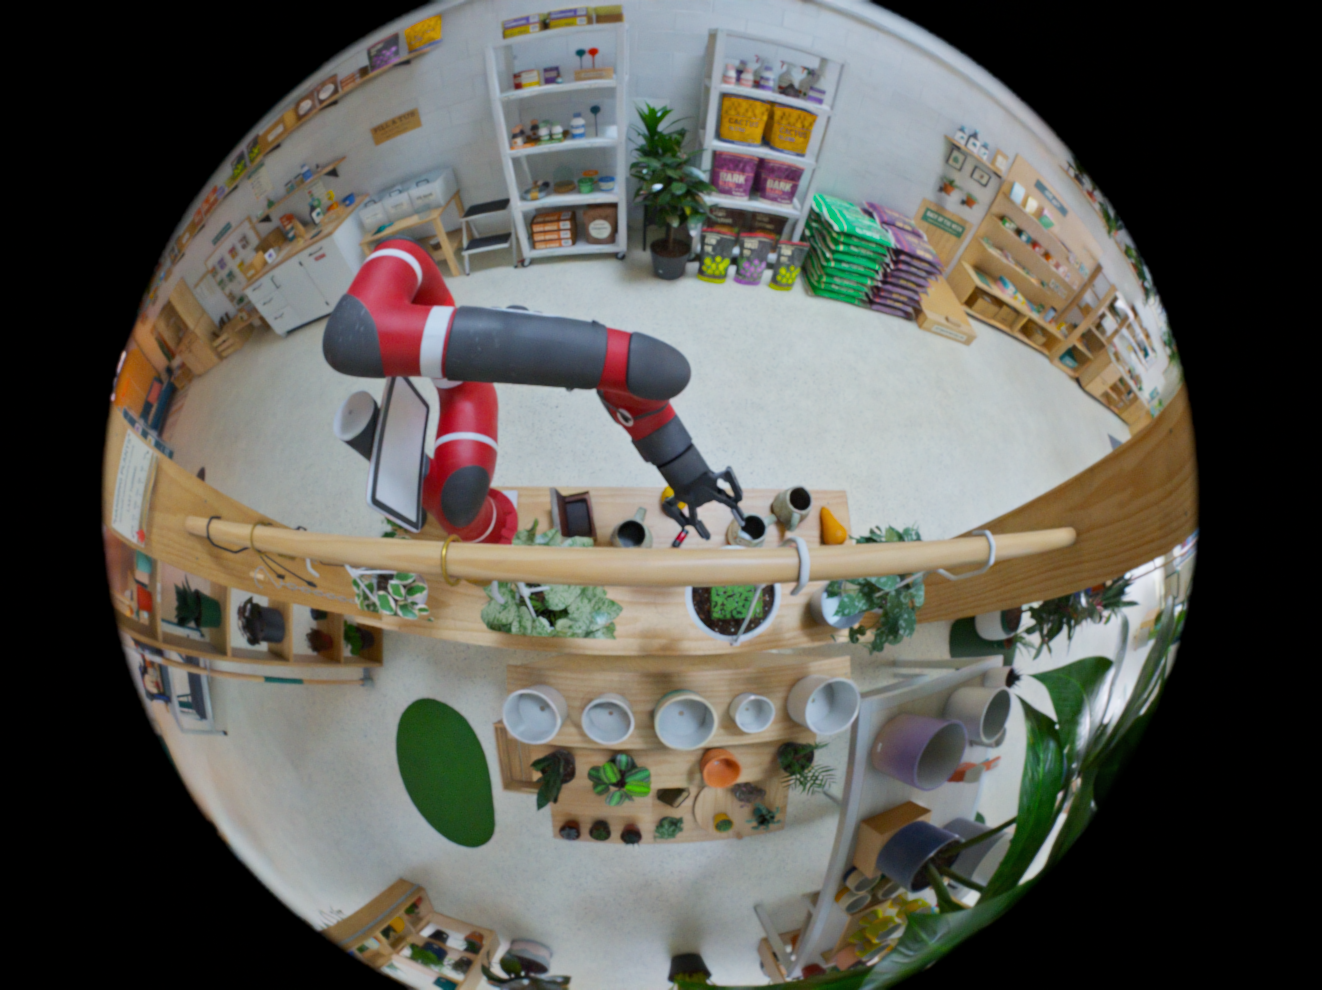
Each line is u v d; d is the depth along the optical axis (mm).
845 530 988
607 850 1285
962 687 859
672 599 985
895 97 931
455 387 671
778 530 1047
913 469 1946
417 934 611
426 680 1531
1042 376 2415
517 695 778
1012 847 120
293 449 1901
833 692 843
